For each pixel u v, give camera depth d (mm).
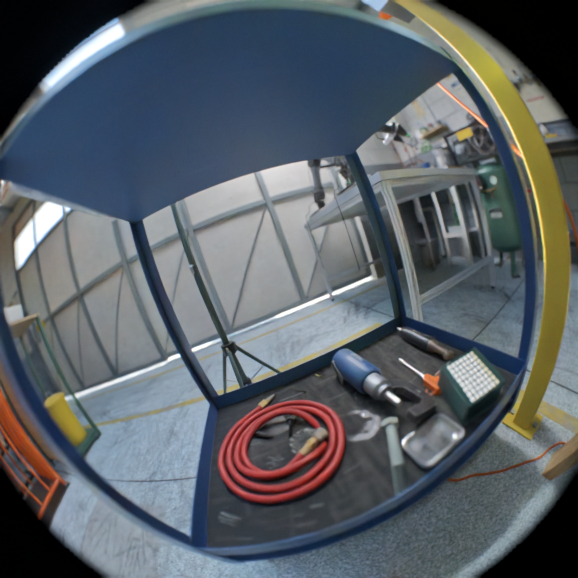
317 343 1194
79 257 1373
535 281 155
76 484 298
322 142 394
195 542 131
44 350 1323
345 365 463
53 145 64
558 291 132
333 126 324
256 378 1038
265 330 1750
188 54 75
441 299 1070
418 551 117
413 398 328
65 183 133
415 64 115
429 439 239
